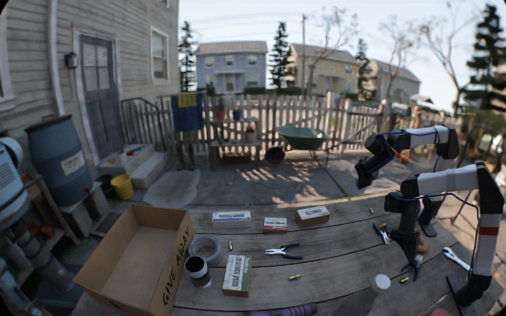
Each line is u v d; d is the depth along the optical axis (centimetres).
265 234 61.1
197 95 264.5
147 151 270.2
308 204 196.2
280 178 253.1
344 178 247.9
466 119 321.8
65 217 109.5
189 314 31.7
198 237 53.4
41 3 58.6
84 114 169.0
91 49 165.7
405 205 41.3
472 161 270.1
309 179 248.9
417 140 43.9
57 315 39.6
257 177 256.2
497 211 15.1
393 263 41.5
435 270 33.0
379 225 59.3
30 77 77.9
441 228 48.4
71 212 106.9
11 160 35.7
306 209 67.1
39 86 91.8
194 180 245.3
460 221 122.0
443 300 22.9
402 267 38.9
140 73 309.1
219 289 40.0
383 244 50.0
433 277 31.1
